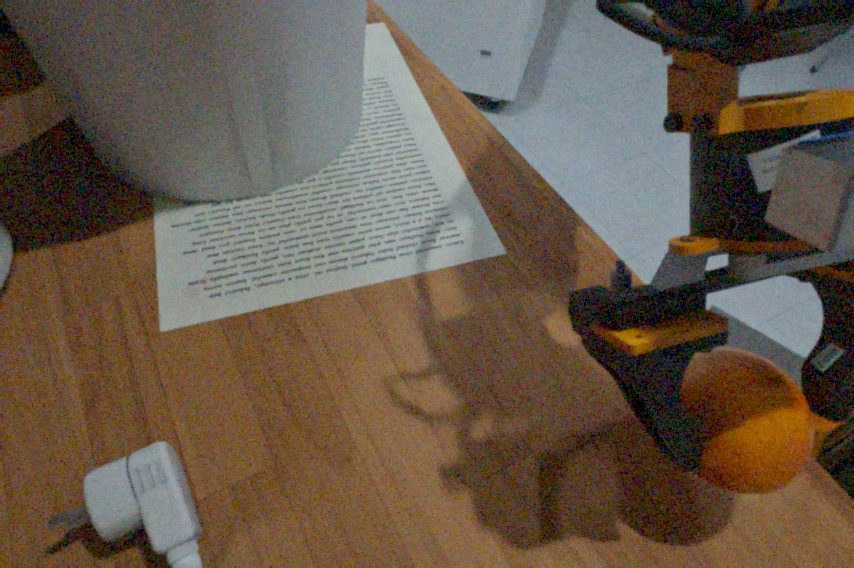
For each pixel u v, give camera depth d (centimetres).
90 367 35.6
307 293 39.6
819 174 16.4
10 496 30.7
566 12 248.9
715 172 22.5
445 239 43.1
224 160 41.4
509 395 35.4
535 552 30.0
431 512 31.0
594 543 30.3
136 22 32.3
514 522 30.8
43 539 29.5
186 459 32.3
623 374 22.7
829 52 216.1
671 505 31.7
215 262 41.0
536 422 34.4
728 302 155.3
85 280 39.6
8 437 32.7
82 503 30.6
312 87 40.6
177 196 44.3
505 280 40.9
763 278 24.5
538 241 43.4
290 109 40.5
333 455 32.7
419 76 56.1
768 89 218.3
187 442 32.9
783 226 17.9
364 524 30.5
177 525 27.8
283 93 39.2
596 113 205.1
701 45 18.8
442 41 187.1
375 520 30.6
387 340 37.5
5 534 29.6
